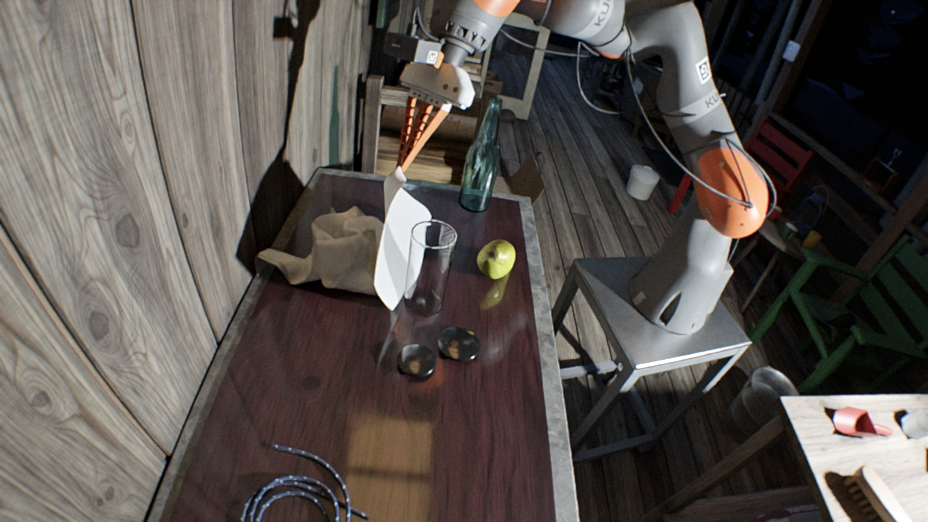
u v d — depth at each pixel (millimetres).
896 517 490
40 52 187
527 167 2711
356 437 502
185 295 453
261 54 538
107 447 307
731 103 3153
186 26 343
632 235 2646
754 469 1467
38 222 216
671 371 1826
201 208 467
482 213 926
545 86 4944
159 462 399
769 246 2655
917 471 622
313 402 525
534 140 3500
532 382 616
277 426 487
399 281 664
